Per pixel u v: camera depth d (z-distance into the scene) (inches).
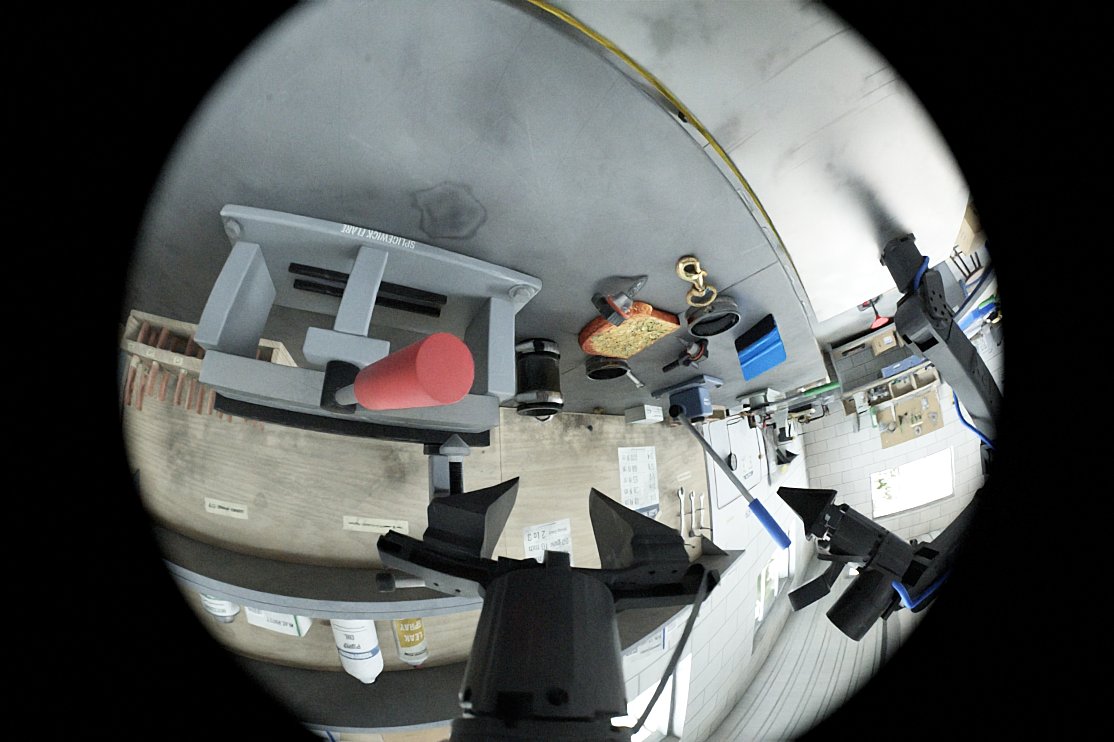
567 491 30.13
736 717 27.14
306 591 9.27
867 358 110.21
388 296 9.35
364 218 6.35
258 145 2.94
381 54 2.54
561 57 3.35
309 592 9.31
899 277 7.04
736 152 5.61
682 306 12.55
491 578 4.00
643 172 6.07
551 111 4.50
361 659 9.20
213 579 4.59
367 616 10.30
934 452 60.01
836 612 4.75
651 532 4.57
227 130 2.00
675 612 23.44
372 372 3.27
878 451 94.68
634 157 5.65
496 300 10.22
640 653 20.06
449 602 13.73
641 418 33.75
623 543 4.84
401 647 11.95
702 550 40.67
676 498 40.76
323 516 15.58
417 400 2.75
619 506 5.98
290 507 14.04
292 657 7.52
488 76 3.59
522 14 2.45
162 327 5.96
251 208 4.29
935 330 5.02
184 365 6.89
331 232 5.99
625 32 3.07
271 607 6.64
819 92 3.03
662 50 3.36
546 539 26.51
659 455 41.41
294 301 8.34
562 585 3.29
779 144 4.98
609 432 36.80
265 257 5.81
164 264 3.53
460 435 10.04
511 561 4.07
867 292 11.55
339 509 16.66
